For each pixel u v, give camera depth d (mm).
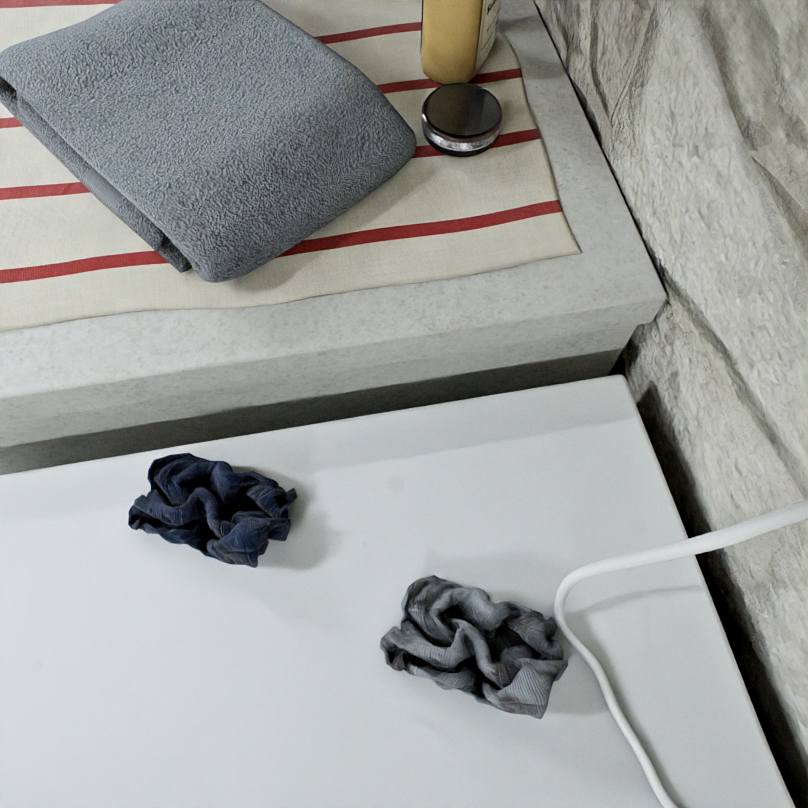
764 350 392
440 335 475
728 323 424
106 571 433
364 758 386
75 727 390
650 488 470
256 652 412
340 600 428
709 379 457
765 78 354
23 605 422
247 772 381
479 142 536
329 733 392
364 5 648
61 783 376
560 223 518
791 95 338
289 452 476
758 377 402
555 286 491
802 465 375
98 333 462
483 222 518
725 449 451
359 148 505
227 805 373
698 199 435
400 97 585
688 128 434
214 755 385
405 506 459
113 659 408
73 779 377
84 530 446
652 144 482
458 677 386
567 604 430
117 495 458
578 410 498
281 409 534
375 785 379
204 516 436
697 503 501
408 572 437
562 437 487
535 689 371
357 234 509
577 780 383
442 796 378
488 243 508
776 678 433
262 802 374
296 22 633
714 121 405
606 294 488
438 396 569
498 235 512
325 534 448
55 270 486
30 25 621
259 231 467
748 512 435
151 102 501
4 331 461
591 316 493
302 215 483
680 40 426
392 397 554
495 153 554
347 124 504
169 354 455
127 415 495
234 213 461
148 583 430
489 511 459
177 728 391
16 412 457
